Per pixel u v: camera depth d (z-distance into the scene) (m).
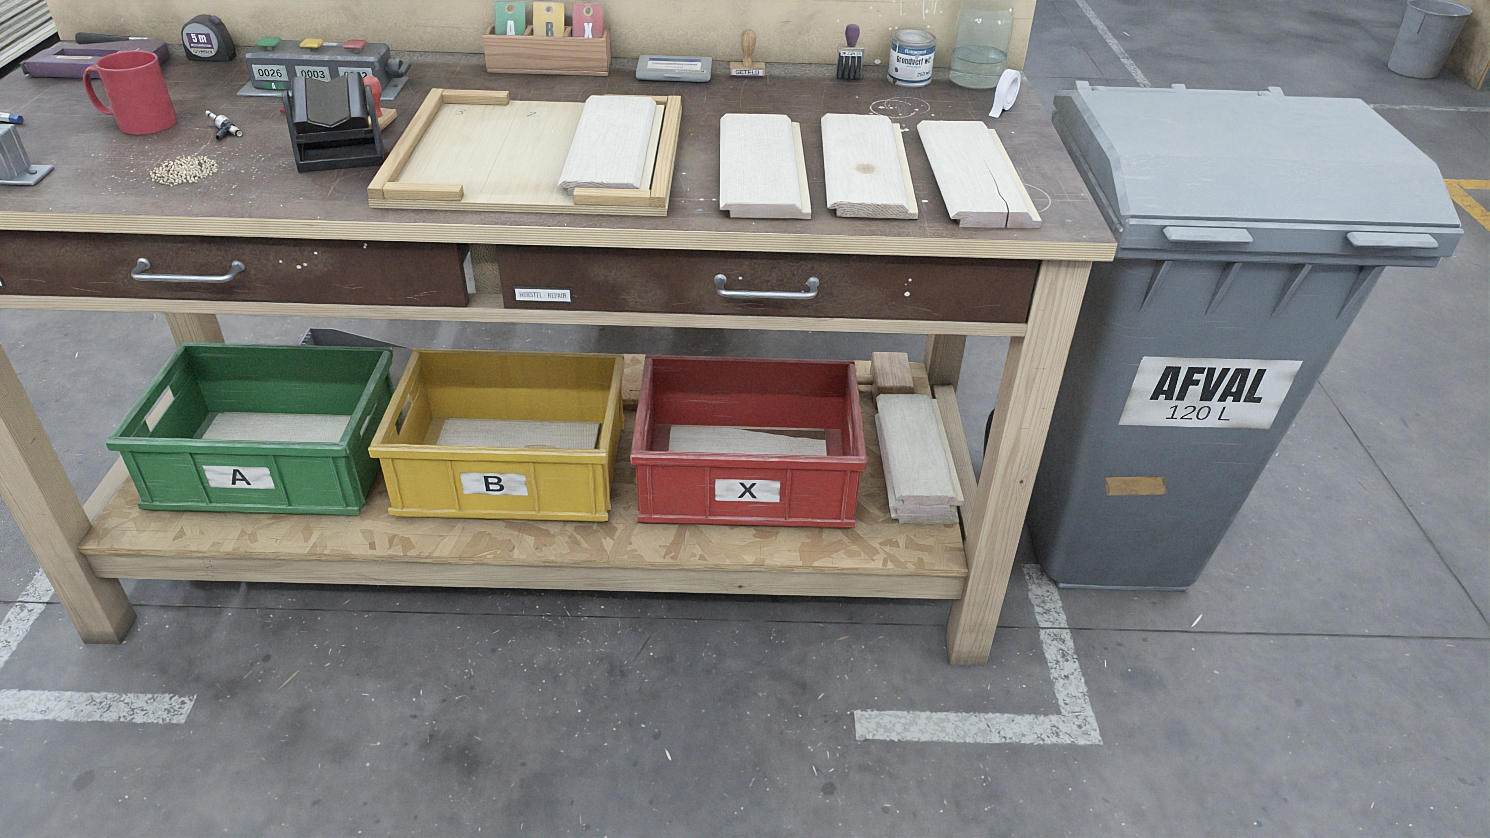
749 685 1.905
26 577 2.058
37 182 1.425
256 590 2.049
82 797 1.695
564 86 1.749
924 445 1.968
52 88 1.682
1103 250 1.383
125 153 1.504
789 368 2.003
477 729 1.816
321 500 1.851
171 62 1.784
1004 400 1.606
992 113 1.703
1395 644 2.023
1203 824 1.713
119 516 1.860
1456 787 1.781
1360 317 2.952
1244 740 1.842
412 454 1.769
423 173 1.453
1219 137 1.596
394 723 1.821
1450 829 1.719
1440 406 2.632
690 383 2.026
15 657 1.908
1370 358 2.792
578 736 1.811
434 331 2.768
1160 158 1.536
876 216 1.410
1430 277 3.140
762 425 2.089
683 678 1.913
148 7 1.815
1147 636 2.021
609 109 1.590
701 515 1.866
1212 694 1.918
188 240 1.416
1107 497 1.920
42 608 1.998
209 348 1.984
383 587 2.064
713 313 1.481
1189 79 4.386
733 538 1.860
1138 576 2.071
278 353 1.990
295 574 1.849
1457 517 2.311
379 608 2.022
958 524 1.904
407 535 1.843
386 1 1.805
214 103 1.653
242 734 1.795
